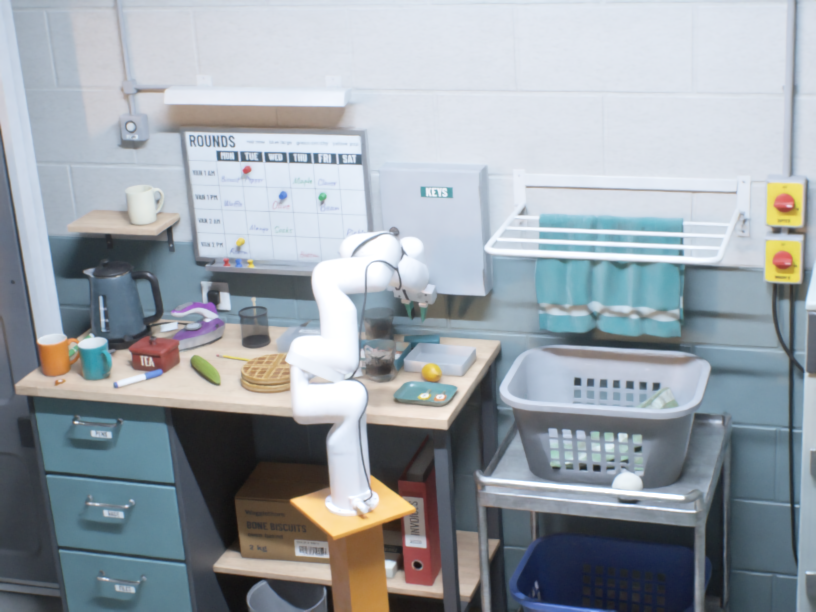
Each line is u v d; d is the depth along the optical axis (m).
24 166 4.207
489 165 3.990
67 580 4.321
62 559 4.298
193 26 4.109
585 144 3.889
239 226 4.274
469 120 3.961
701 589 3.580
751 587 4.211
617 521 4.265
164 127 4.248
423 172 3.970
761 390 3.988
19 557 4.672
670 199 3.873
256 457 4.567
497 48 3.867
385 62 3.974
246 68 4.104
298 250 4.244
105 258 4.470
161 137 4.263
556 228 3.761
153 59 4.181
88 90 4.281
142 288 4.469
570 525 4.317
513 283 4.095
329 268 3.512
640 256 3.524
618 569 4.092
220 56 4.114
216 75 4.139
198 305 4.243
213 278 4.381
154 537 4.165
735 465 4.090
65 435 4.130
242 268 4.247
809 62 3.641
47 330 4.367
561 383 3.938
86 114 4.310
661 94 3.783
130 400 3.984
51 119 4.352
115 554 4.238
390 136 4.048
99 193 4.394
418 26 3.910
